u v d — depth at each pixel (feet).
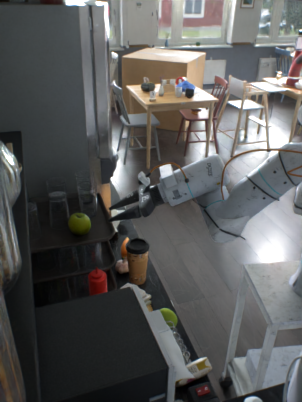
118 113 19.659
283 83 15.462
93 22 3.827
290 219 11.209
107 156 4.585
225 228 3.601
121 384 1.836
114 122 18.417
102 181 4.712
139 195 3.877
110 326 2.122
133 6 19.666
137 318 2.176
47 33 3.753
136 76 17.021
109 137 4.625
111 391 1.836
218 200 3.761
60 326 2.114
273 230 10.692
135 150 15.466
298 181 3.331
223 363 6.936
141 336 2.067
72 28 3.797
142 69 16.769
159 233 10.446
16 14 3.597
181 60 16.407
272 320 4.387
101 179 4.709
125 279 4.563
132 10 19.744
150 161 14.563
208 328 7.627
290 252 9.837
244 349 7.210
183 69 16.117
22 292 1.834
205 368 3.379
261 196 3.428
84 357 1.945
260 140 16.752
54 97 4.069
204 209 3.803
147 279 4.572
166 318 3.793
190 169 3.685
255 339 7.417
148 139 13.368
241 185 3.536
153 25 20.414
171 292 8.484
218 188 3.858
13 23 3.625
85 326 2.118
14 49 3.734
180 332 3.895
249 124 18.599
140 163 14.385
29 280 1.907
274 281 4.960
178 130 17.492
